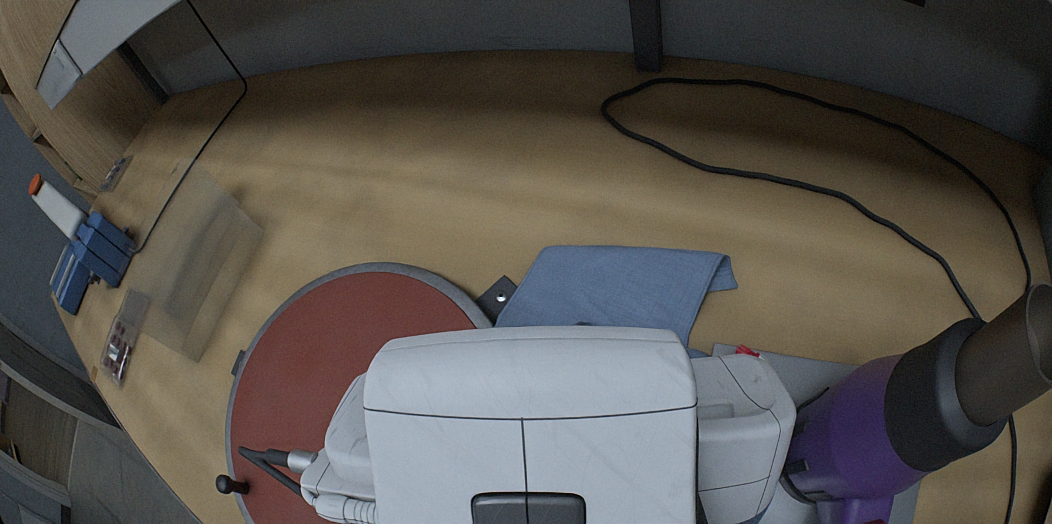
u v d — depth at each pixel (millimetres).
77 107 713
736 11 429
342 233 465
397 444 79
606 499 75
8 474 653
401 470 78
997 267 273
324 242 464
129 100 897
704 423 141
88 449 1427
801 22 403
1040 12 167
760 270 344
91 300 562
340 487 148
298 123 609
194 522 1162
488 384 77
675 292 342
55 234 1403
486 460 76
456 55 596
